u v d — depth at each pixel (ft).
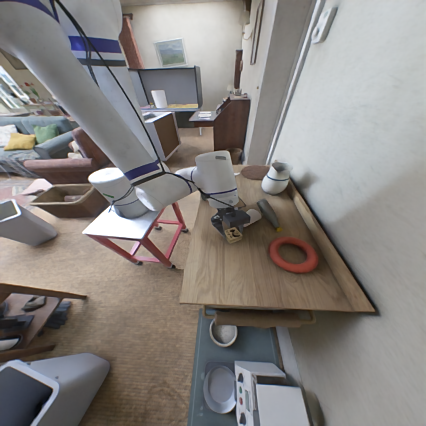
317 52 1.981
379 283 1.141
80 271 3.957
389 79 1.109
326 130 1.770
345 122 1.498
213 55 11.613
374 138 1.207
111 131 1.143
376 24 1.215
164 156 7.847
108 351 2.777
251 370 2.191
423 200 0.905
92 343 2.866
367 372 1.214
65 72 0.978
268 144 6.422
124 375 2.547
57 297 2.849
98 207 5.717
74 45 1.191
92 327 3.052
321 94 1.878
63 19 1.064
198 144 11.345
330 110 1.712
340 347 1.487
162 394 2.386
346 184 1.466
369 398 1.193
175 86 12.142
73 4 1.025
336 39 1.648
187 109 11.464
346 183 1.467
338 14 1.629
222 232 1.677
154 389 2.426
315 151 1.969
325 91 1.805
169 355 2.720
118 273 3.895
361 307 1.154
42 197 5.182
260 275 1.456
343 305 1.253
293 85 2.531
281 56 4.238
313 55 2.069
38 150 6.515
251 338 2.865
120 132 1.174
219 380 2.455
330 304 1.260
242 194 2.465
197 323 3.067
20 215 3.877
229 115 7.131
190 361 2.657
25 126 7.591
